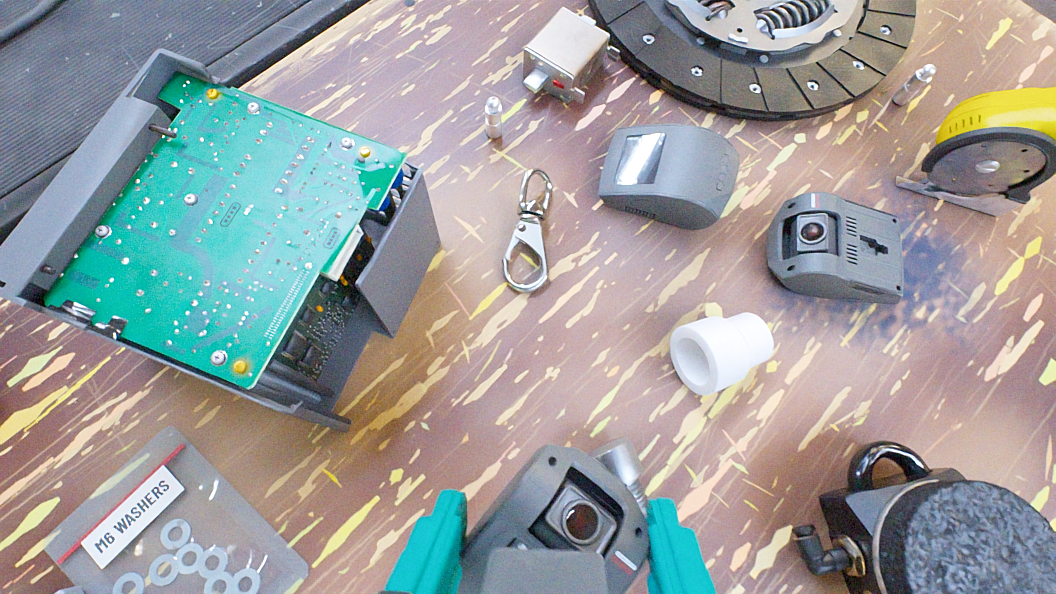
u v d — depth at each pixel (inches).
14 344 13.38
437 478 13.00
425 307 14.31
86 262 9.97
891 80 17.64
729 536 12.99
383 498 12.79
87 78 16.31
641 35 16.82
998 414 14.34
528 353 14.09
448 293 14.47
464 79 16.65
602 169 15.42
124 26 16.97
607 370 14.08
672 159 14.60
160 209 10.38
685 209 14.49
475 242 14.98
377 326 13.94
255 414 13.21
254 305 9.91
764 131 16.72
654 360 14.24
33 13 16.62
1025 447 14.10
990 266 15.71
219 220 10.38
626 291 14.79
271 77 16.25
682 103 16.86
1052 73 18.15
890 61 17.09
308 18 17.52
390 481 12.92
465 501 9.64
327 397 13.31
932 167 15.11
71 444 12.74
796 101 16.39
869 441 13.91
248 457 12.90
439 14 17.37
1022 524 10.93
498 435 13.40
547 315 14.44
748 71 16.63
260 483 12.73
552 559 5.78
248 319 9.82
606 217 15.46
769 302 14.95
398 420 13.37
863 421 14.06
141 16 17.13
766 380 14.25
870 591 11.94
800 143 16.66
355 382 13.59
